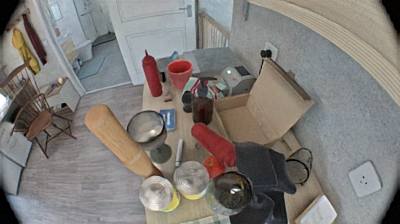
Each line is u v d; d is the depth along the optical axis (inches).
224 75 23.27
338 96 10.51
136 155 8.65
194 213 12.33
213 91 21.19
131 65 69.64
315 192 12.42
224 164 13.02
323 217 9.56
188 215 12.19
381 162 5.51
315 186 12.91
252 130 18.62
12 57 34.42
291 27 14.56
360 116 8.09
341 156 10.45
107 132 5.96
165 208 9.74
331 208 9.32
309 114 15.19
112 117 6.15
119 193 42.29
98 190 41.86
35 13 29.13
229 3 55.07
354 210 7.36
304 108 11.78
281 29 16.49
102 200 39.60
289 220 10.92
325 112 12.58
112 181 44.96
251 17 22.55
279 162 11.52
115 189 43.08
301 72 15.27
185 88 23.12
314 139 14.65
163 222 11.60
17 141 37.37
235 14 27.87
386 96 5.14
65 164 46.64
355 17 2.69
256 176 10.71
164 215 12.10
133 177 46.78
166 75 24.26
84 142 55.11
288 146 16.53
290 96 13.32
